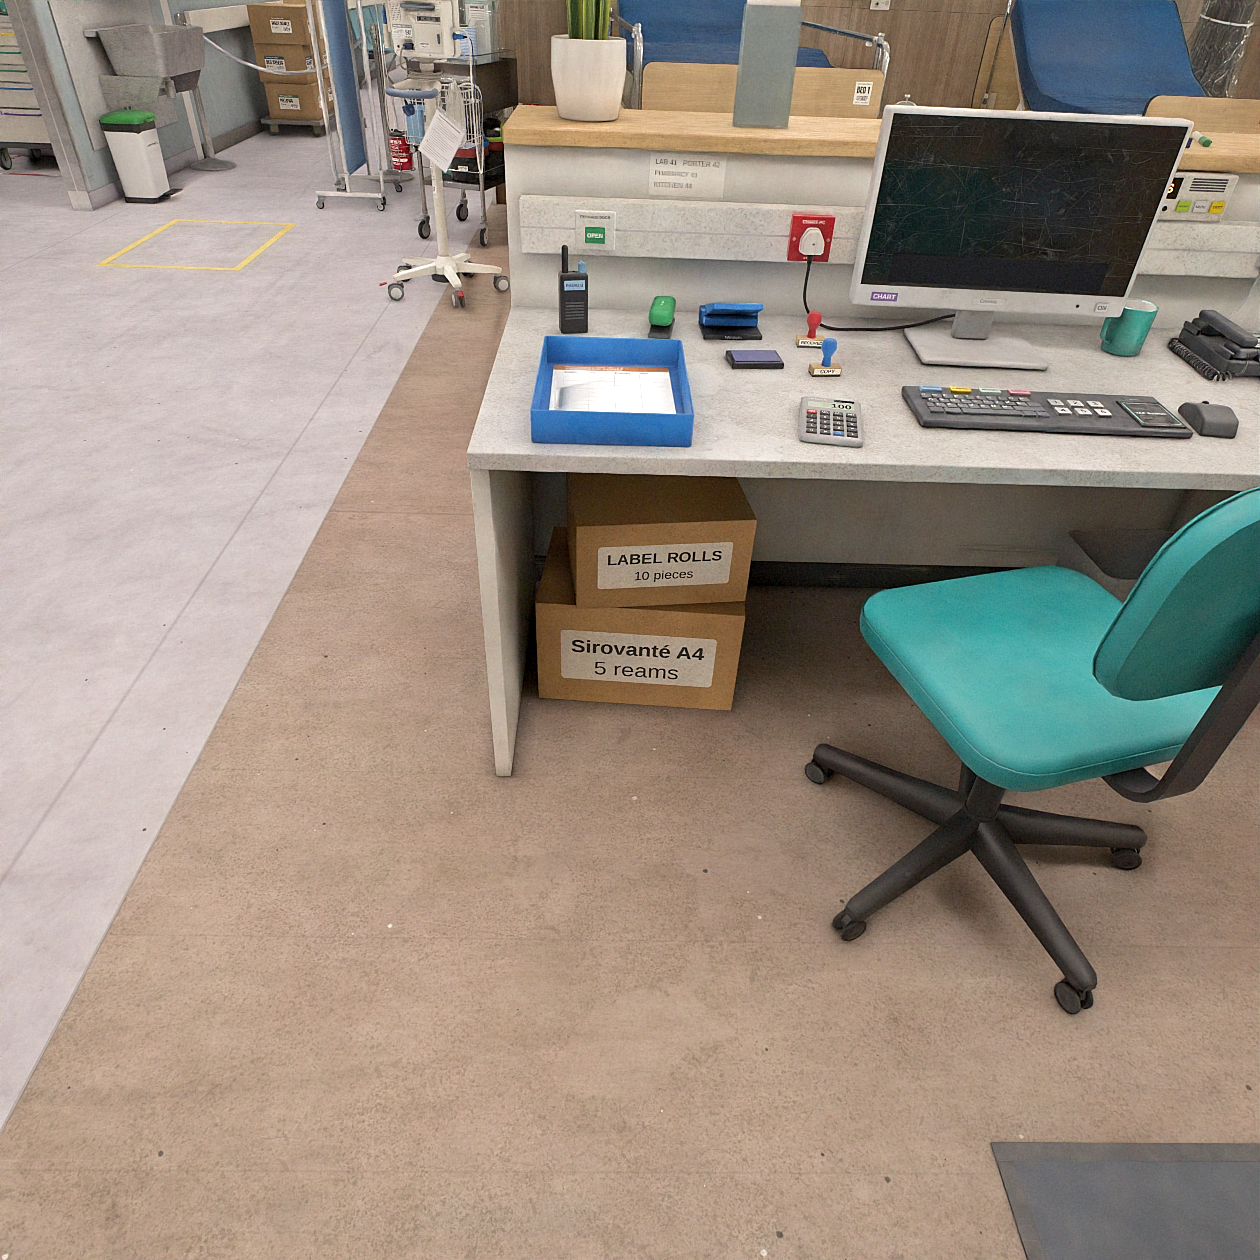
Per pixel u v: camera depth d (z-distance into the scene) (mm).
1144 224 1547
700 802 1726
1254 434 1448
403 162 4842
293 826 1643
